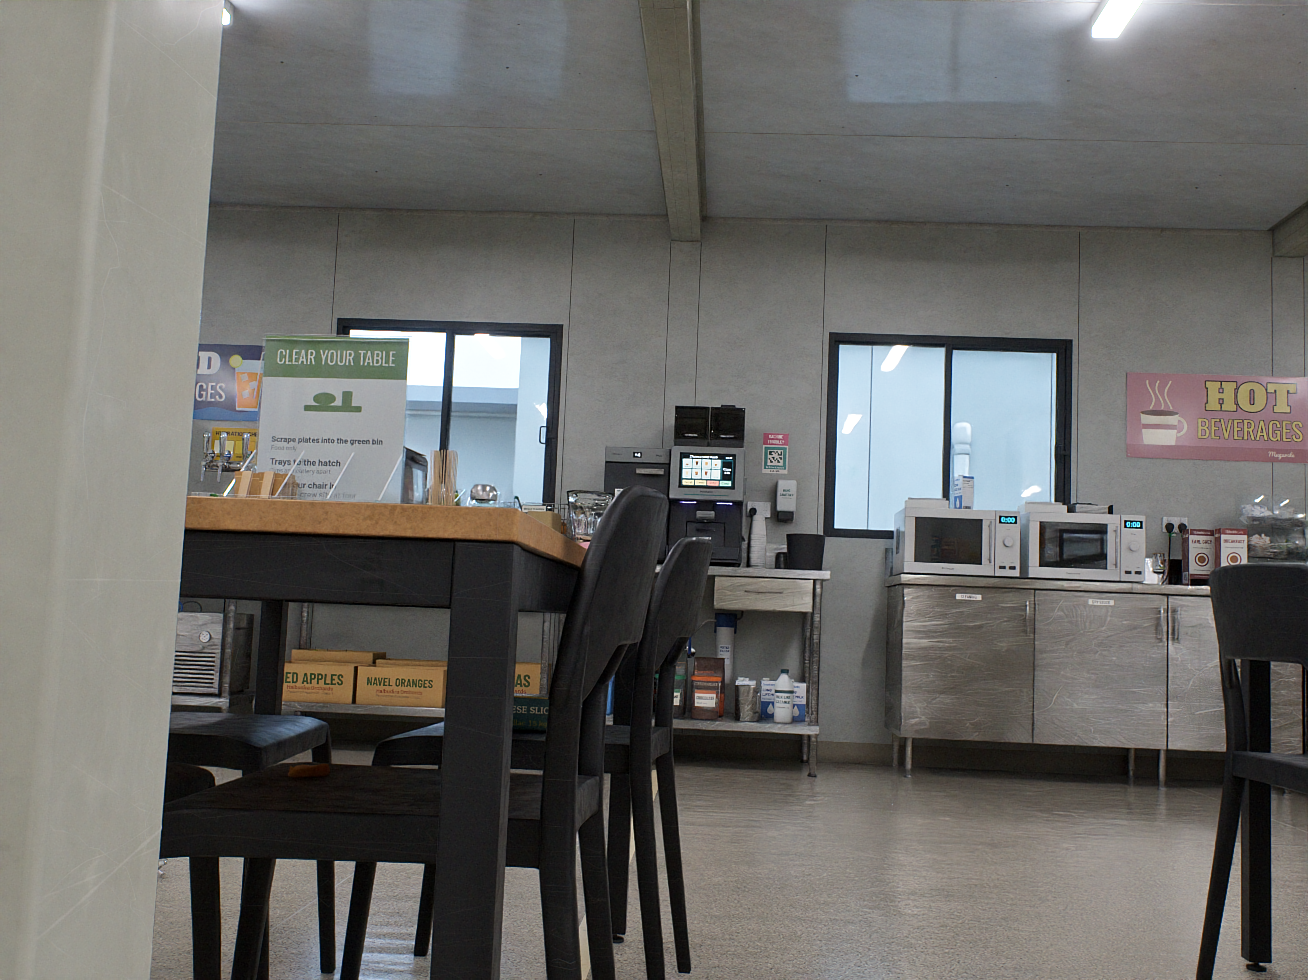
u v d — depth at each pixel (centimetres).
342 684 586.3
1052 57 464.5
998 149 555.2
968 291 653.0
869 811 469.8
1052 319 649.5
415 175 619.3
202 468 616.7
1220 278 647.3
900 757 632.2
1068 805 509.5
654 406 655.3
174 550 41.9
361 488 181.9
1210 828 463.0
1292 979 258.6
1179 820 480.2
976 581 579.6
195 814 127.5
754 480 649.2
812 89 500.9
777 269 659.0
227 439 664.3
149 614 40.3
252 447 663.3
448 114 541.7
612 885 265.4
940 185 602.6
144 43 38.6
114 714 38.2
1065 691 575.8
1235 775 245.5
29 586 34.9
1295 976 261.0
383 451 182.1
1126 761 626.7
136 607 39.4
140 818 40.2
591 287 663.0
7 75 36.3
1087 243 652.4
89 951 37.2
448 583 97.5
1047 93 495.5
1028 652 578.3
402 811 131.4
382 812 129.8
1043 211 633.8
